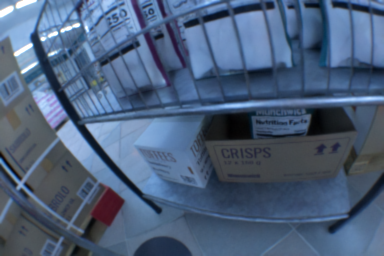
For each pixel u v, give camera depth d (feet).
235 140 1.231
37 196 1.148
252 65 0.609
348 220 0.763
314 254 0.935
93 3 0.673
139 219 2.117
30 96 1.191
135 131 4.586
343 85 0.379
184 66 1.187
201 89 0.701
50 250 0.989
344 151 0.915
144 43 0.771
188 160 1.404
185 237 1.718
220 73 0.784
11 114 0.928
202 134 1.636
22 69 12.519
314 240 1.074
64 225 1.392
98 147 1.386
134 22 0.699
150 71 0.865
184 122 1.701
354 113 1.306
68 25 11.934
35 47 0.721
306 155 1.087
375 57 0.306
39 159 1.278
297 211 1.079
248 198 1.403
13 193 0.355
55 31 10.562
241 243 1.445
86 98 16.452
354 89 0.351
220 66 0.714
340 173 1.118
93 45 0.838
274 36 0.509
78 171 1.849
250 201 1.368
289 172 1.274
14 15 3.364
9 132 0.895
